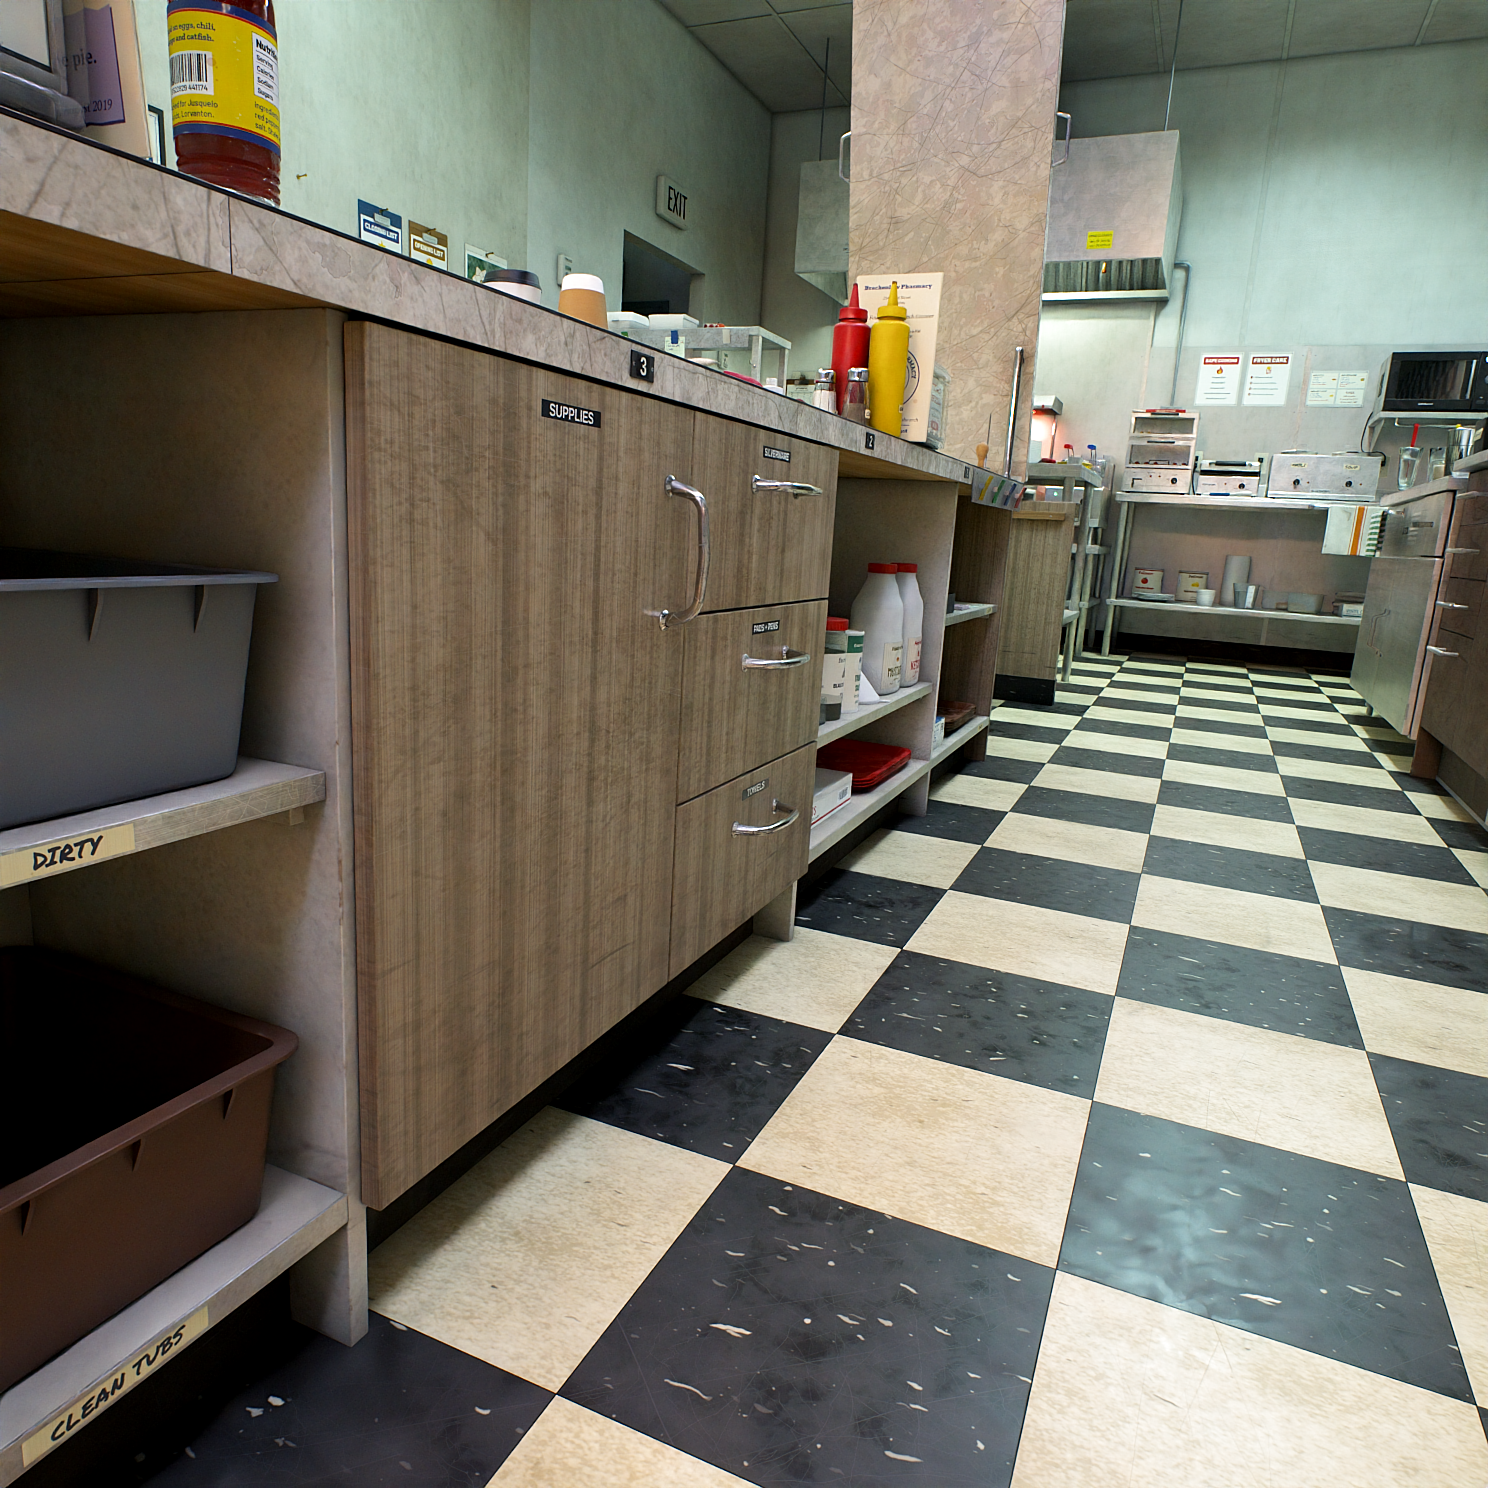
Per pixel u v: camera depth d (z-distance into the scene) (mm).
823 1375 763
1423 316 5461
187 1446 675
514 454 762
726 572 1127
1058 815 2370
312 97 3472
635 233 5387
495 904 818
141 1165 604
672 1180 977
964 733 2605
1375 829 2415
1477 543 2681
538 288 1150
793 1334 800
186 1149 633
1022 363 2638
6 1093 800
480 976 813
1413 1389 782
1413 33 5169
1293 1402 764
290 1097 743
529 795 841
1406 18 5031
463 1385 735
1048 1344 805
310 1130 740
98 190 462
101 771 561
